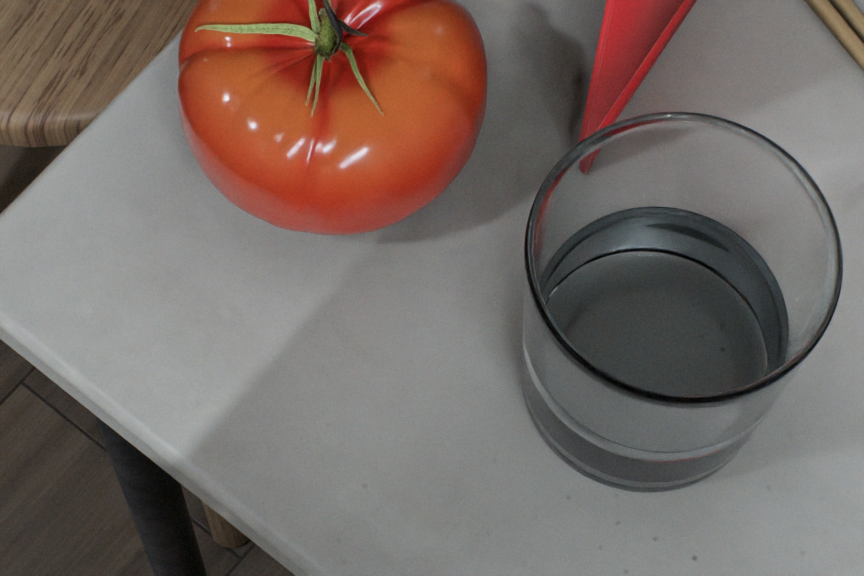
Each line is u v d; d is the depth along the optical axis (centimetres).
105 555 134.9
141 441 60.9
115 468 78.8
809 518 60.1
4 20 98.5
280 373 61.3
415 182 59.2
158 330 61.7
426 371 61.4
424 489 60.1
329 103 58.4
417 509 59.9
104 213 63.0
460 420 60.9
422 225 63.2
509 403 61.1
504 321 62.1
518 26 65.8
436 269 62.6
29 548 135.0
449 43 59.3
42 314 61.7
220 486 60.0
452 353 61.7
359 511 59.8
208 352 61.5
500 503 60.0
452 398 61.1
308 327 61.8
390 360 61.5
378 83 58.6
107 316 61.8
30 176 144.8
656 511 60.0
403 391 61.2
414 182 59.2
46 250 62.5
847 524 60.1
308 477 60.1
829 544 59.8
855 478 60.6
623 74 61.7
